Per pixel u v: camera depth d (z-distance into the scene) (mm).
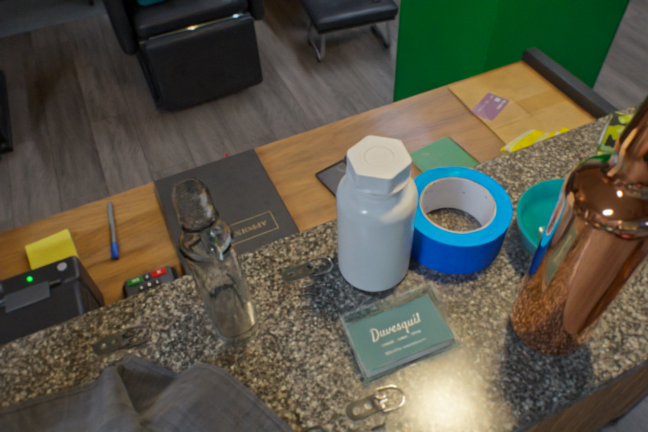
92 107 2484
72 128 2391
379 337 508
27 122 2430
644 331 519
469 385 490
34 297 749
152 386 499
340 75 2574
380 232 476
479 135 1138
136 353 523
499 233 539
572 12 1409
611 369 495
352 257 520
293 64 2648
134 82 2600
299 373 504
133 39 2153
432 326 511
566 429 1135
